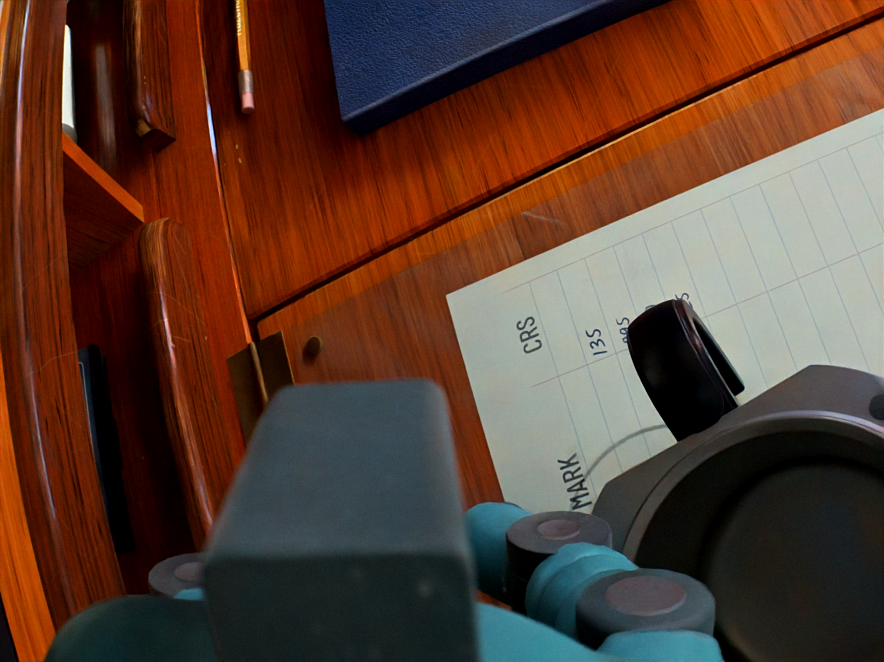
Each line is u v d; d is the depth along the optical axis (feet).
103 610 0.237
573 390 1.099
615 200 1.143
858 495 0.927
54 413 0.619
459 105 1.244
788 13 1.136
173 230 1.300
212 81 1.407
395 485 0.168
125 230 1.376
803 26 1.125
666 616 0.472
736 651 0.916
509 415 1.115
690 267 1.094
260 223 1.300
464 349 1.153
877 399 0.741
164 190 1.383
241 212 1.317
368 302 1.212
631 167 1.147
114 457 1.257
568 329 1.120
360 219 1.247
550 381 1.110
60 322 0.666
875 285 1.024
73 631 0.229
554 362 1.115
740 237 1.084
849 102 1.085
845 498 0.930
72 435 0.629
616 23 1.204
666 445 1.051
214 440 1.195
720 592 0.943
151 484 1.258
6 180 0.665
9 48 0.721
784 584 0.926
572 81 1.201
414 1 1.244
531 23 1.176
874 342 1.010
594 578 0.524
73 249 1.353
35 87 0.725
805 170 1.080
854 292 1.030
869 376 0.713
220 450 1.198
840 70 1.098
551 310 1.132
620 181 1.147
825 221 1.059
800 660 0.900
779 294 1.055
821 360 1.023
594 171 1.160
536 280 1.147
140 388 1.305
